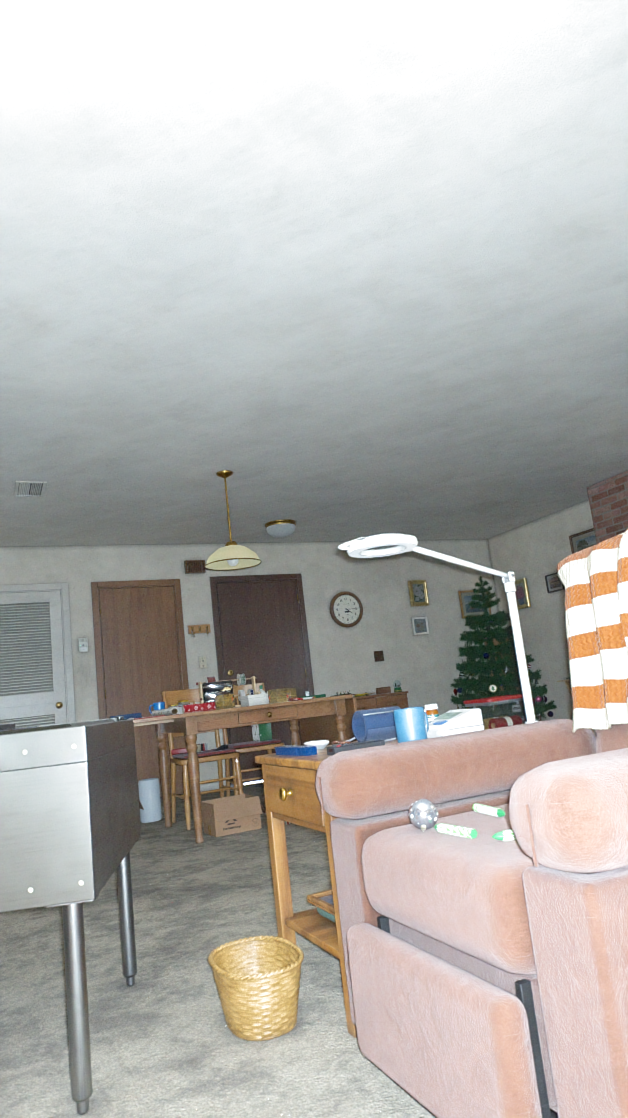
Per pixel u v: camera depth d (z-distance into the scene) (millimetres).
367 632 8078
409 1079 1226
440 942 1294
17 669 6578
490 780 1679
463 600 8678
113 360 3459
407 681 8158
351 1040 1652
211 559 5071
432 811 1408
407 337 3564
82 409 3961
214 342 3398
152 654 7069
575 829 930
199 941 2478
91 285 2845
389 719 2216
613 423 5201
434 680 8303
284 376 3840
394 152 2321
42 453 4531
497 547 8857
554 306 3425
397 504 6808
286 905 2075
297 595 7813
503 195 2590
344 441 4937
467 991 1085
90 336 3220
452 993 1109
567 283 3233
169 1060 1655
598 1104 925
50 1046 1798
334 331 3423
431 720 2120
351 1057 1574
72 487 5249
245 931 2532
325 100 2087
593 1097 933
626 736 1681
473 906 1119
